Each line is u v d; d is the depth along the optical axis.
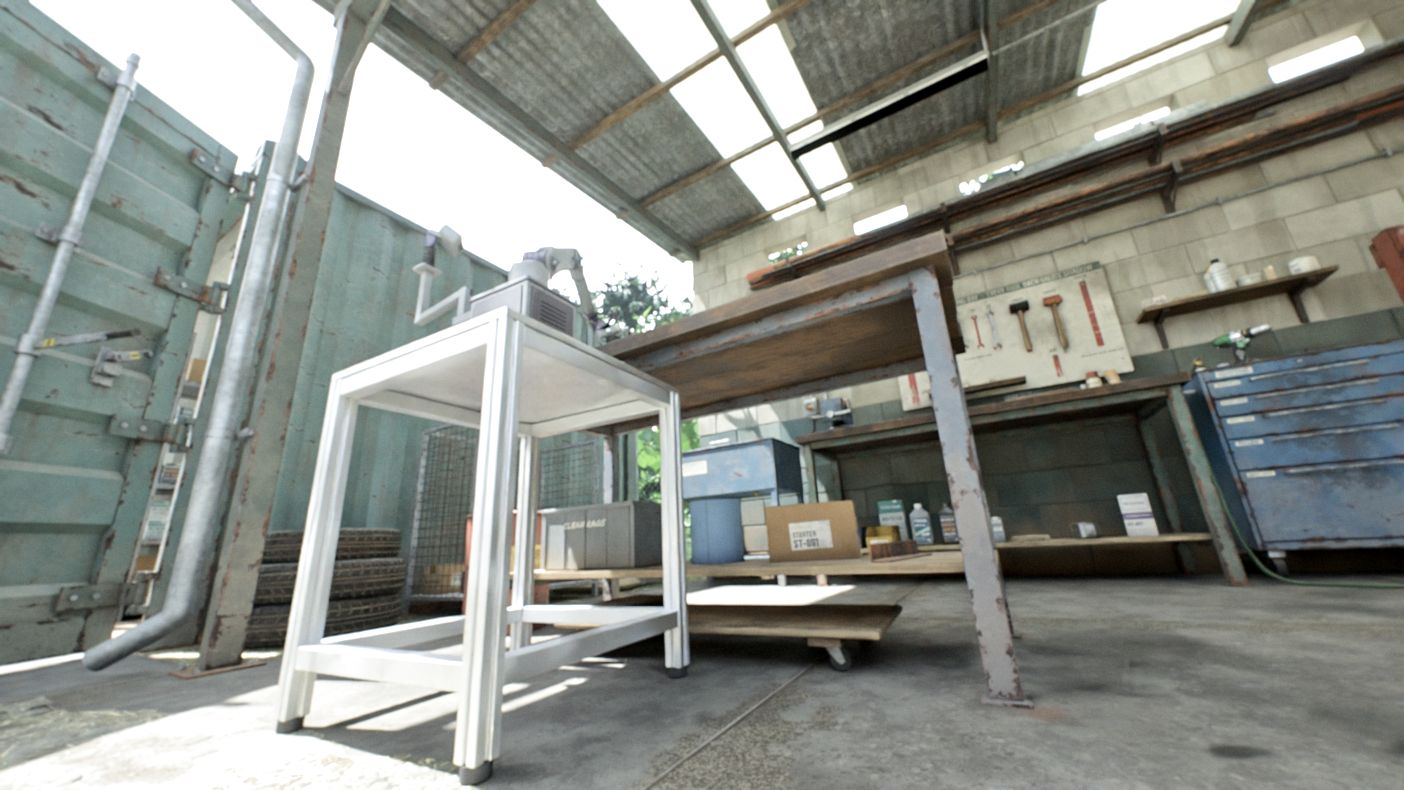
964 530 0.858
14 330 1.627
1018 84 3.141
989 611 0.814
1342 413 1.980
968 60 2.678
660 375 1.547
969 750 0.622
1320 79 2.434
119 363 1.893
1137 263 2.838
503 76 2.722
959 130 3.442
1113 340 2.790
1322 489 1.965
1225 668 0.896
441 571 2.537
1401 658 0.897
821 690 0.900
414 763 0.677
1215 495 2.000
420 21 2.391
